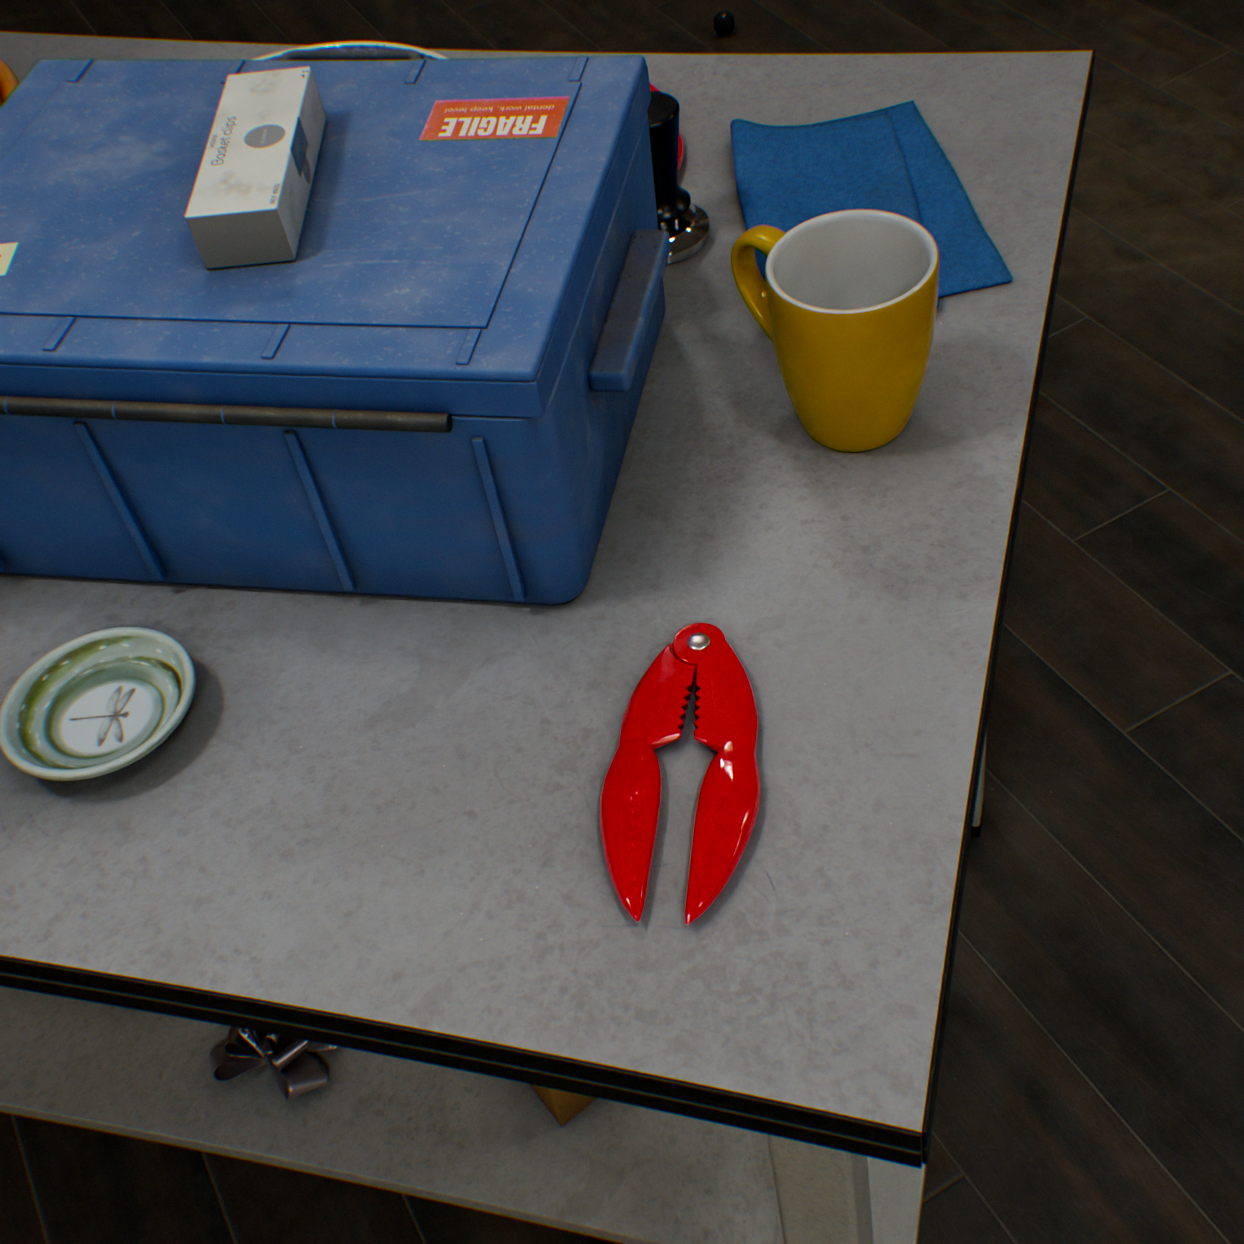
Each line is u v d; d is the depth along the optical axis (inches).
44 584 35.24
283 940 28.07
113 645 32.70
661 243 33.91
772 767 29.13
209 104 35.42
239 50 50.92
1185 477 79.28
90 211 33.02
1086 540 77.33
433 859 28.78
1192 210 93.66
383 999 26.99
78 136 35.14
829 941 26.56
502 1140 50.04
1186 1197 56.14
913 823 27.90
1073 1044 60.21
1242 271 89.31
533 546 31.19
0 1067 54.44
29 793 31.20
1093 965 62.24
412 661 32.17
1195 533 76.68
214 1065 52.04
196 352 29.39
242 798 30.37
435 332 28.86
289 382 29.08
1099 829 66.28
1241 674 70.71
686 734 29.92
